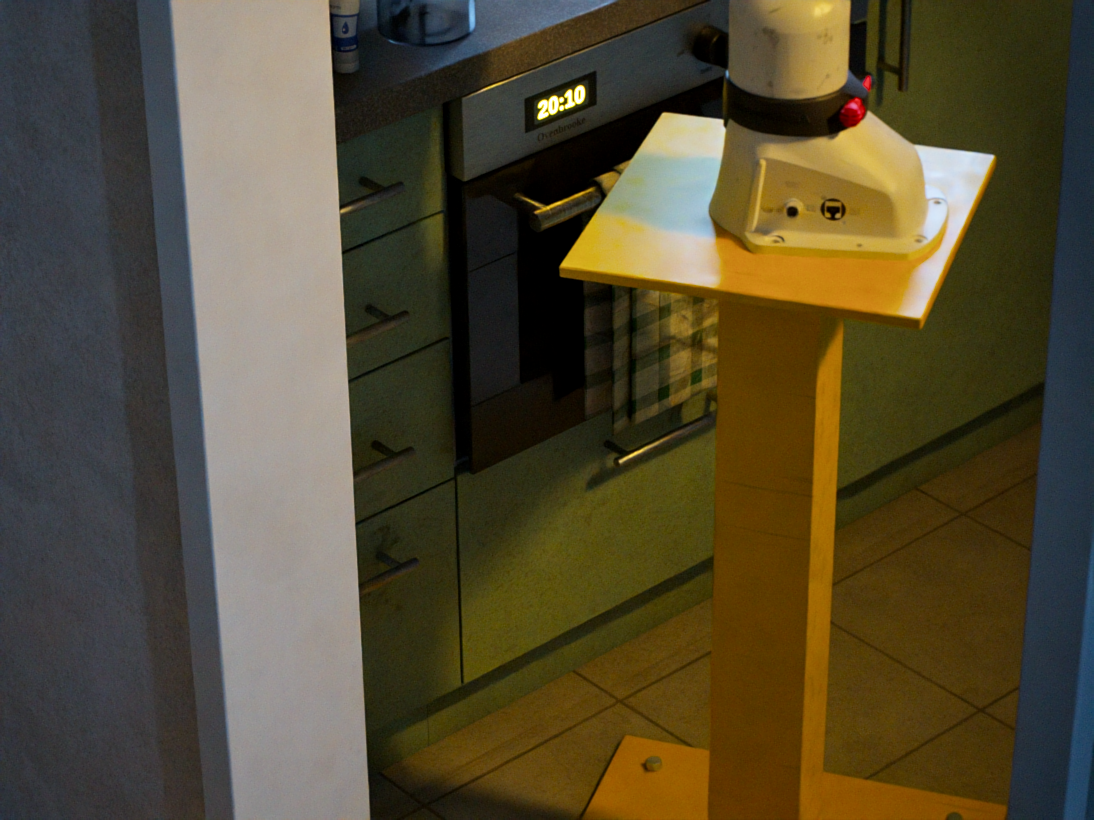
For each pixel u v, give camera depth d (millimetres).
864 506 4089
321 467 2873
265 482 2836
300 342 2794
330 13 3137
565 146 3341
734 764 3322
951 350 3962
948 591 3943
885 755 3670
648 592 3877
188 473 2812
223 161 2655
